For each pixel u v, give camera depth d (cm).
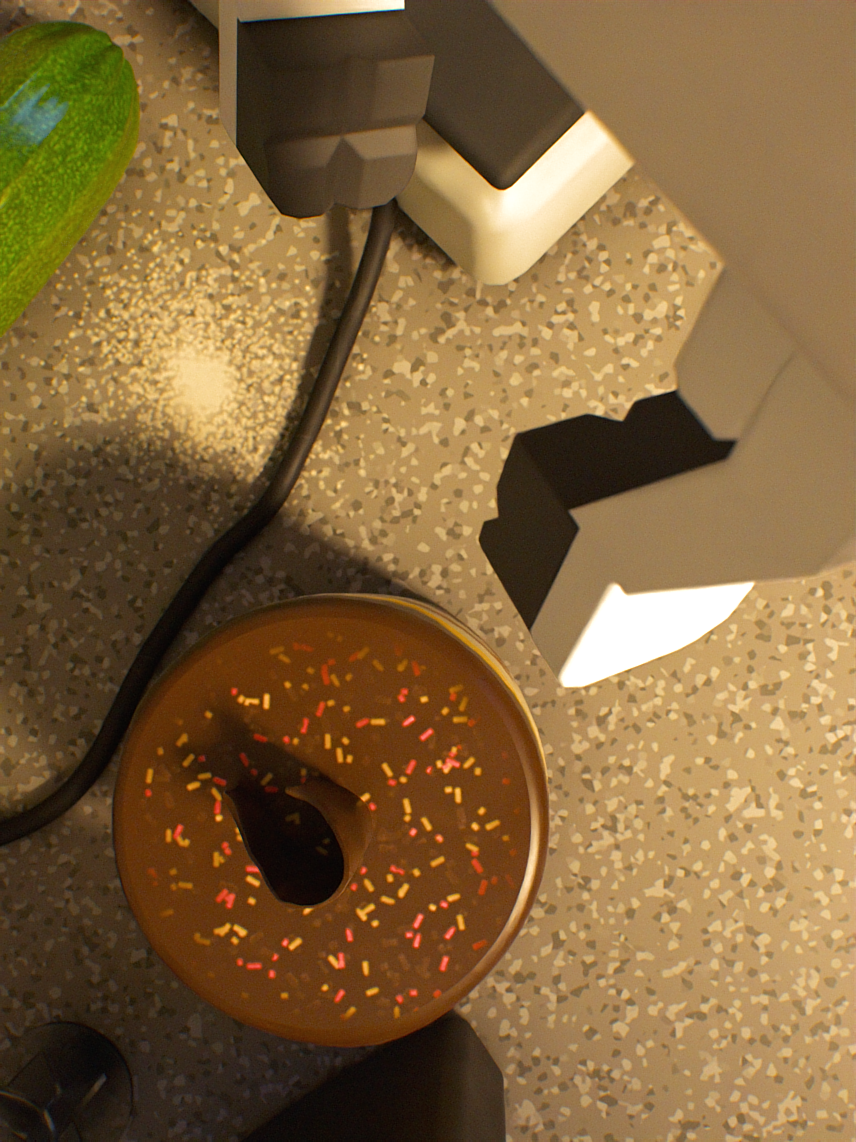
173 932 19.1
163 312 27.1
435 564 26.5
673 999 25.9
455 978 18.7
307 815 19.0
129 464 27.0
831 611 26.0
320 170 10.8
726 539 5.5
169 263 27.1
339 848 18.9
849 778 25.9
